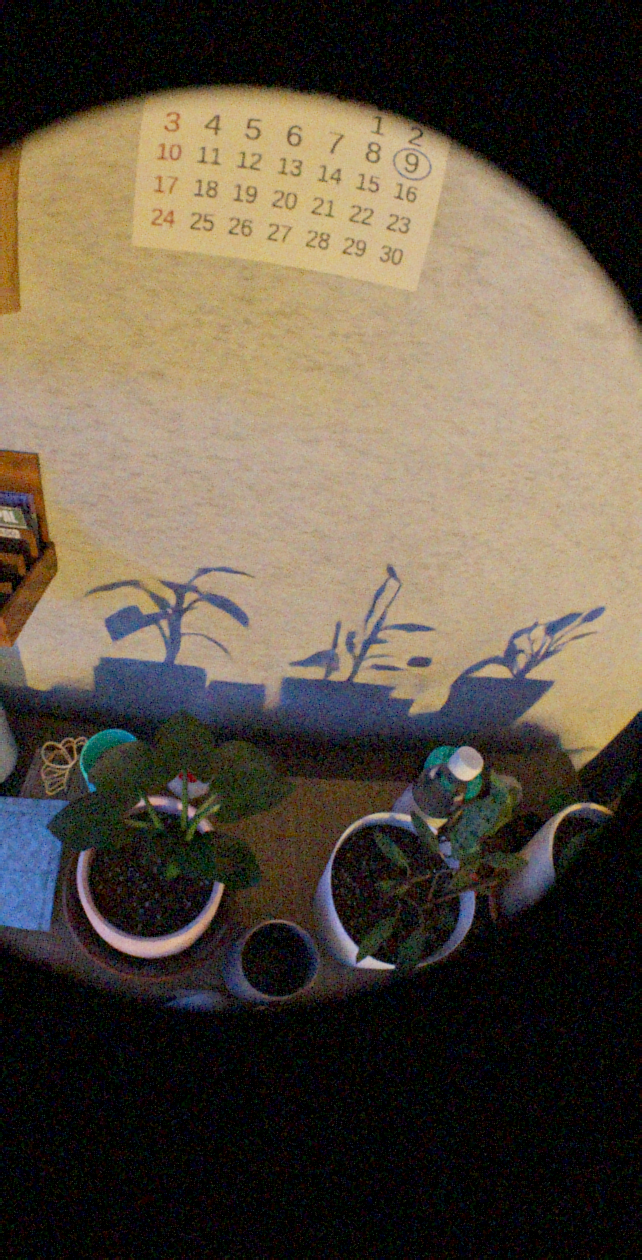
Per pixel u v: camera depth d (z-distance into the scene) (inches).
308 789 22.55
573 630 21.26
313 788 22.63
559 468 15.91
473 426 15.12
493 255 11.78
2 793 19.83
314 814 21.36
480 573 19.09
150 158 10.58
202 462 16.27
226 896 16.50
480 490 16.64
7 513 16.08
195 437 15.70
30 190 11.02
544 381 13.98
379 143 10.11
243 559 18.93
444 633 21.40
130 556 18.97
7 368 14.27
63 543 18.64
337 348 13.77
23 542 16.88
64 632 21.97
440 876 15.46
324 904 14.87
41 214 11.47
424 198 10.95
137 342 13.80
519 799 21.95
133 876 14.56
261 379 14.44
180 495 17.12
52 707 26.07
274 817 21.00
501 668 23.05
